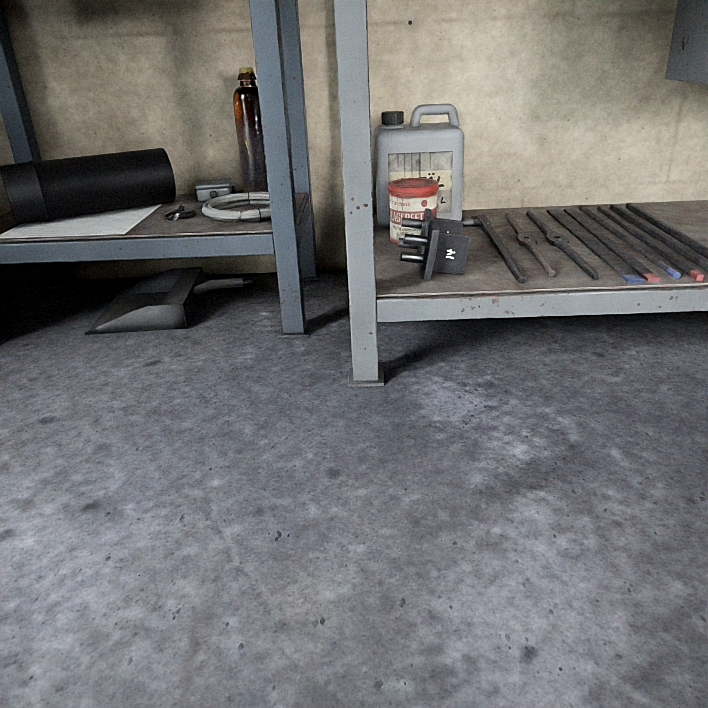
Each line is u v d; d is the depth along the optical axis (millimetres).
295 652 627
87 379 1177
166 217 1322
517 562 723
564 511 797
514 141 1543
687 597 669
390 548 751
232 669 613
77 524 813
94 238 1234
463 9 1419
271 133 1135
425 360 1190
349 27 869
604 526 770
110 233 1246
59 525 813
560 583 693
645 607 660
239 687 596
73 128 1539
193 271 1542
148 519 816
